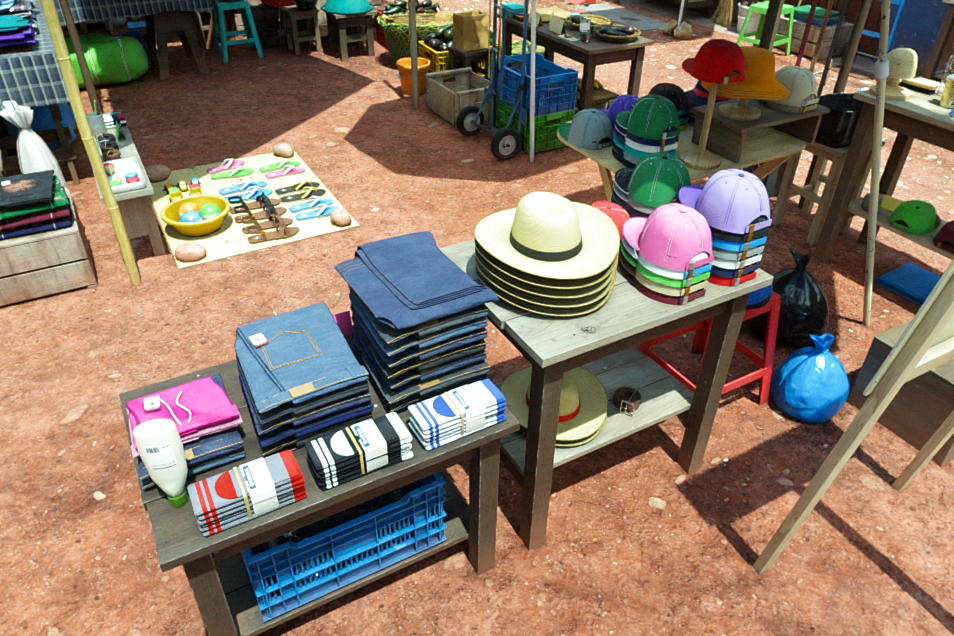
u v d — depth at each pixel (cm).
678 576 196.7
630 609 188.4
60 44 256.0
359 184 404.6
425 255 173.8
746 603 190.1
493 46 435.7
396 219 370.4
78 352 276.2
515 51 551.4
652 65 604.9
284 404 151.1
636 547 204.5
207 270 326.9
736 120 251.6
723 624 185.2
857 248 348.9
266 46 637.3
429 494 178.6
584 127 262.0
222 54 596.6
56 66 358.9
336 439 149.2
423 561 199.9
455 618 186.0
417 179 410.9
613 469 229.0
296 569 168.2
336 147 450.3
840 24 335.0
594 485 223.4
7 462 228.9
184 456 137.9
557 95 428.9
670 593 192.4
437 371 164.5
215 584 146.6
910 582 195.7
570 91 431.2
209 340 283.5
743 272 179.9
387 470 151.6
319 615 186.1
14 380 261.9
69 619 184.8
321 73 578.7
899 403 237.9
